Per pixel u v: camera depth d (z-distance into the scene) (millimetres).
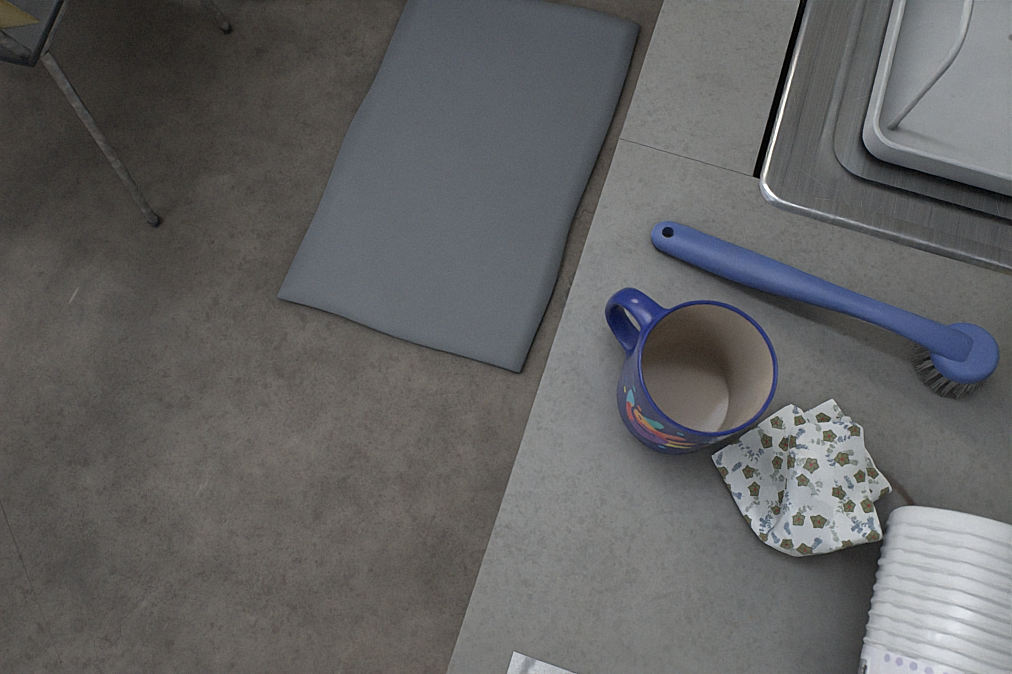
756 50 617
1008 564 429
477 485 1430
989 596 425
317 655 1359
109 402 1480
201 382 1487
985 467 532
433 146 1593
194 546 1410
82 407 1478
